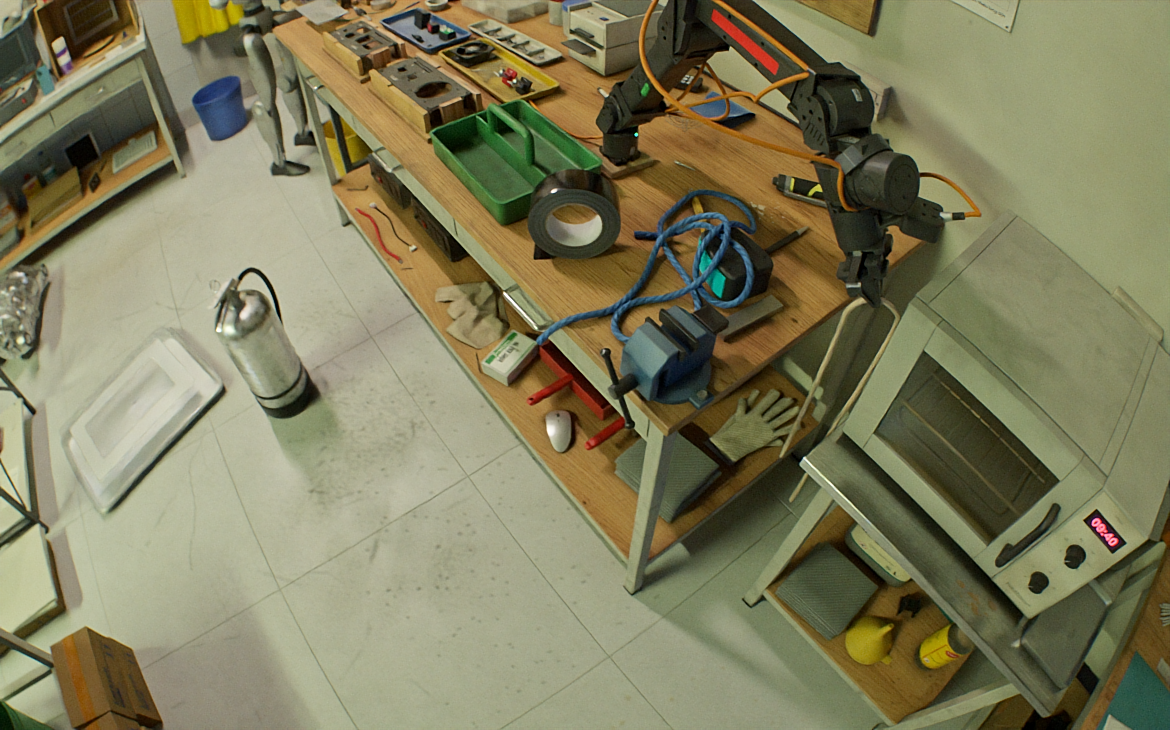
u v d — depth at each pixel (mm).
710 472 1383
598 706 1307
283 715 1248
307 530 1564
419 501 1629
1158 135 574
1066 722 980
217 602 1415
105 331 2008
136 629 1332
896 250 974
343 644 1379
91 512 1540
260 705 1256
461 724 1273
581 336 859
